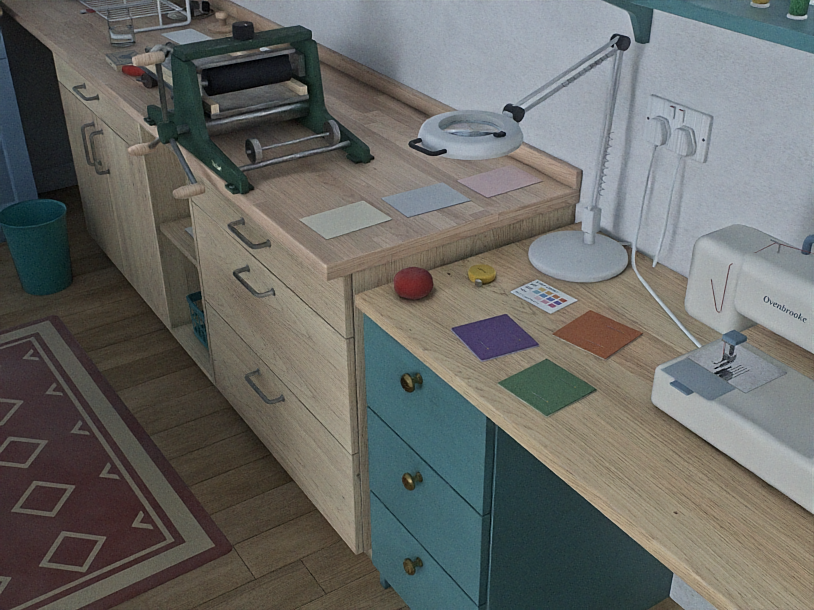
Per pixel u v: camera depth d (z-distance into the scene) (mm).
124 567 2206
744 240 1322
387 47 2488
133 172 2762
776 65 1526
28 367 2900
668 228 1827
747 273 1281
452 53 2254
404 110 2413
